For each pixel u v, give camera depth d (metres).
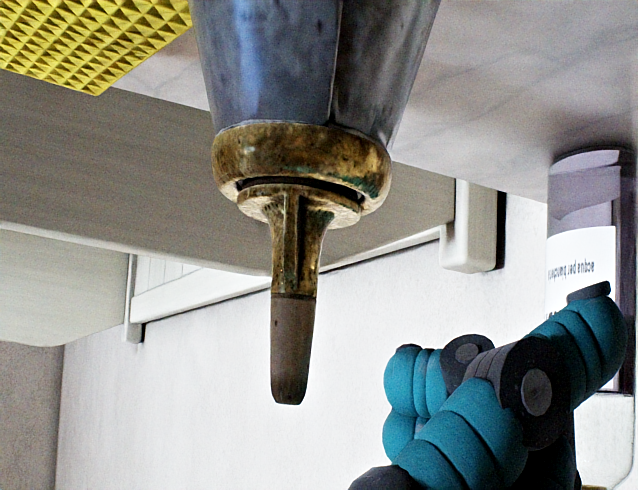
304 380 0.163
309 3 0.151
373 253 0.887
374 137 0.160
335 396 0.991
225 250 0.625
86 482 2.244
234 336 1.316
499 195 0.750
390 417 0.224
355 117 0.156
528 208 0.711
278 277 0.164
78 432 2.414
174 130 0.615
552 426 0.156
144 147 0.603
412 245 0.838
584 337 0.163
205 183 0.623
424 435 0.155
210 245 0.620
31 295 1.713
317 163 0.153
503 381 0.155
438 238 0.832
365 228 0.683
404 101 0.168
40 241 1.733
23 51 0.310
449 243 0.731
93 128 0.587
